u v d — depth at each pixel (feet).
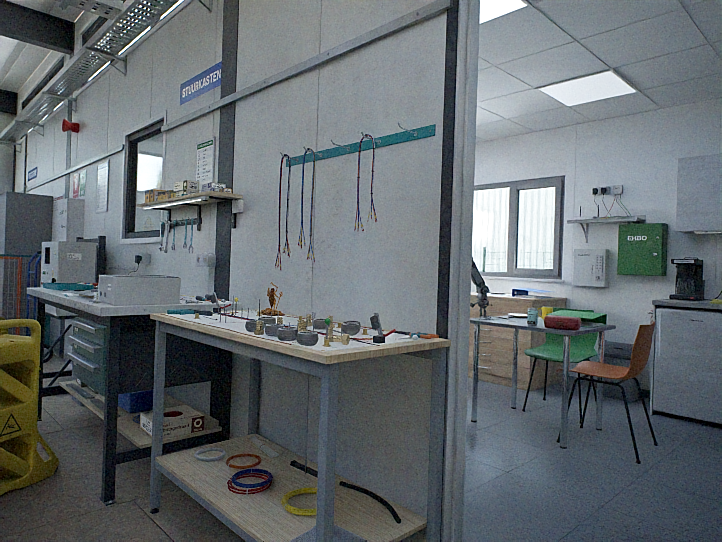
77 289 10.519
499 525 7.009
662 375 12.682
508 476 8.696
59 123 18.624
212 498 5.833
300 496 5.957
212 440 8.432
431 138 5.728
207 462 6.873
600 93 13.429
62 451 9.148
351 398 6.598
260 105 8.423
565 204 16.596
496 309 15.743
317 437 7.094
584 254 15.828
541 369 15.387
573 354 13.014
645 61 11.425
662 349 12.697
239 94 8.802
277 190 7.987
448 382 5.469
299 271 7.505
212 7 9.800
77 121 16.803
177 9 10.969
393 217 6.129
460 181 5.535
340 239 6.840
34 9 16.562
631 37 10.297
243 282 8.680
